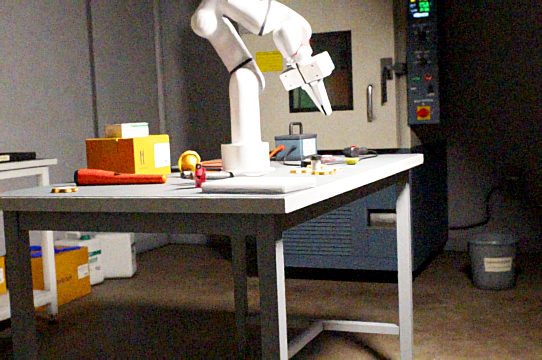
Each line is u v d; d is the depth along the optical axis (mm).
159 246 5682
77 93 4783
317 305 3720
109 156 1961
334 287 4091
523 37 4693
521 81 4724
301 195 1488
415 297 3795
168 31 5632
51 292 3565
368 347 3020
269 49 4011
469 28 4811
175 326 3450
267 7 2071
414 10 3744
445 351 2928
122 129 1974
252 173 2024
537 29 4658
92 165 1981
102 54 5033
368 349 2994
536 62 4679
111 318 3641
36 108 4425
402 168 2312
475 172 4887
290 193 1458
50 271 3558
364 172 1920
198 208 1478
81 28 4824
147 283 4396
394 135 3803
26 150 4344
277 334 1485
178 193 1555
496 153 4825
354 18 3820
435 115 3760
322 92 2118
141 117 5473
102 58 5033
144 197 1524
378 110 3821
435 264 4584
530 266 4411
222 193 1515
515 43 4715
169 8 5609
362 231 4016
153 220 1573
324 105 2127
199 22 2089
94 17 4953
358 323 2680
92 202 1572
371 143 3852
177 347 3129
